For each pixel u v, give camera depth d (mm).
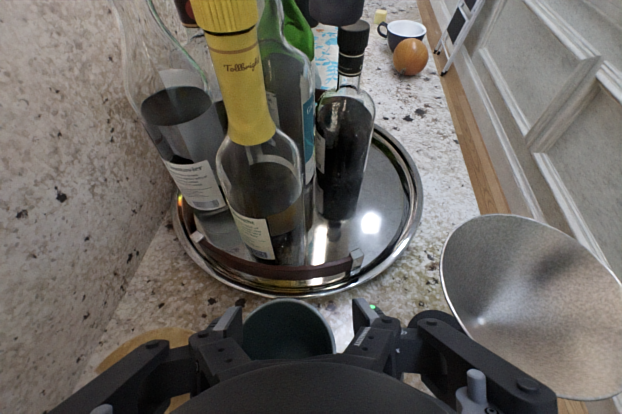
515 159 1587
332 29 818
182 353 117
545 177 1317
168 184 417
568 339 185
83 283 286
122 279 340
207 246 309
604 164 1066
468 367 92
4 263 215
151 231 387
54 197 249
